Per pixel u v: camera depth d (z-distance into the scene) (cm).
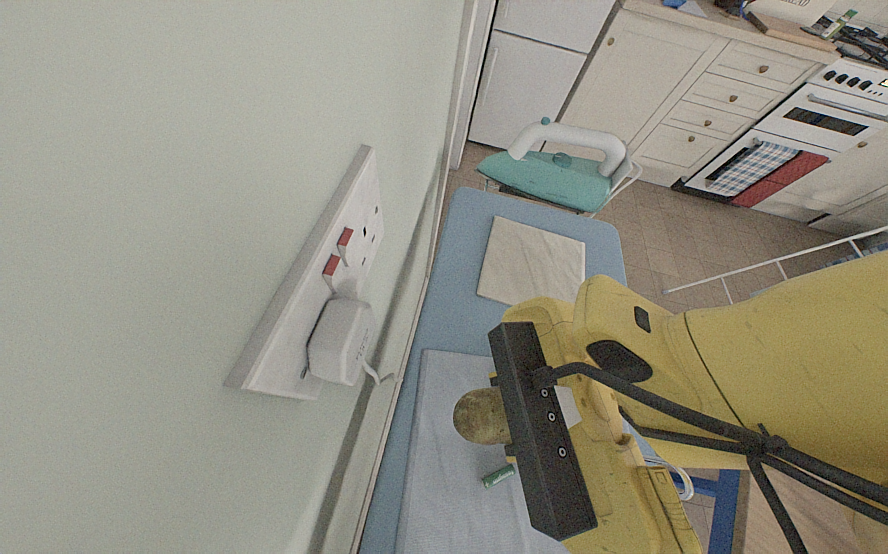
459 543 27.9
